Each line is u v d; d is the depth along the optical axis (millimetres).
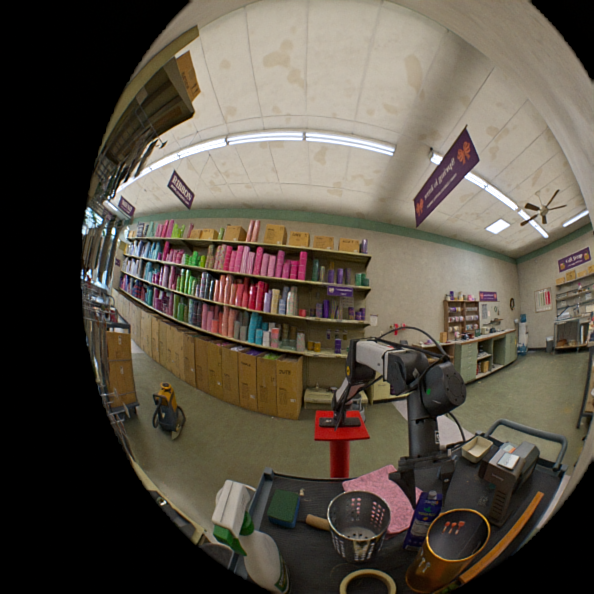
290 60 896
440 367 222
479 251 4343
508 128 1167
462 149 1283
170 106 192
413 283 3619
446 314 3540
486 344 3310
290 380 1929
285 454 1122
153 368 1011
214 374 1640
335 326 2974
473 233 3757
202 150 1428
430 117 1457
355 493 197
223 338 2274
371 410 2337
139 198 1452
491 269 4344
